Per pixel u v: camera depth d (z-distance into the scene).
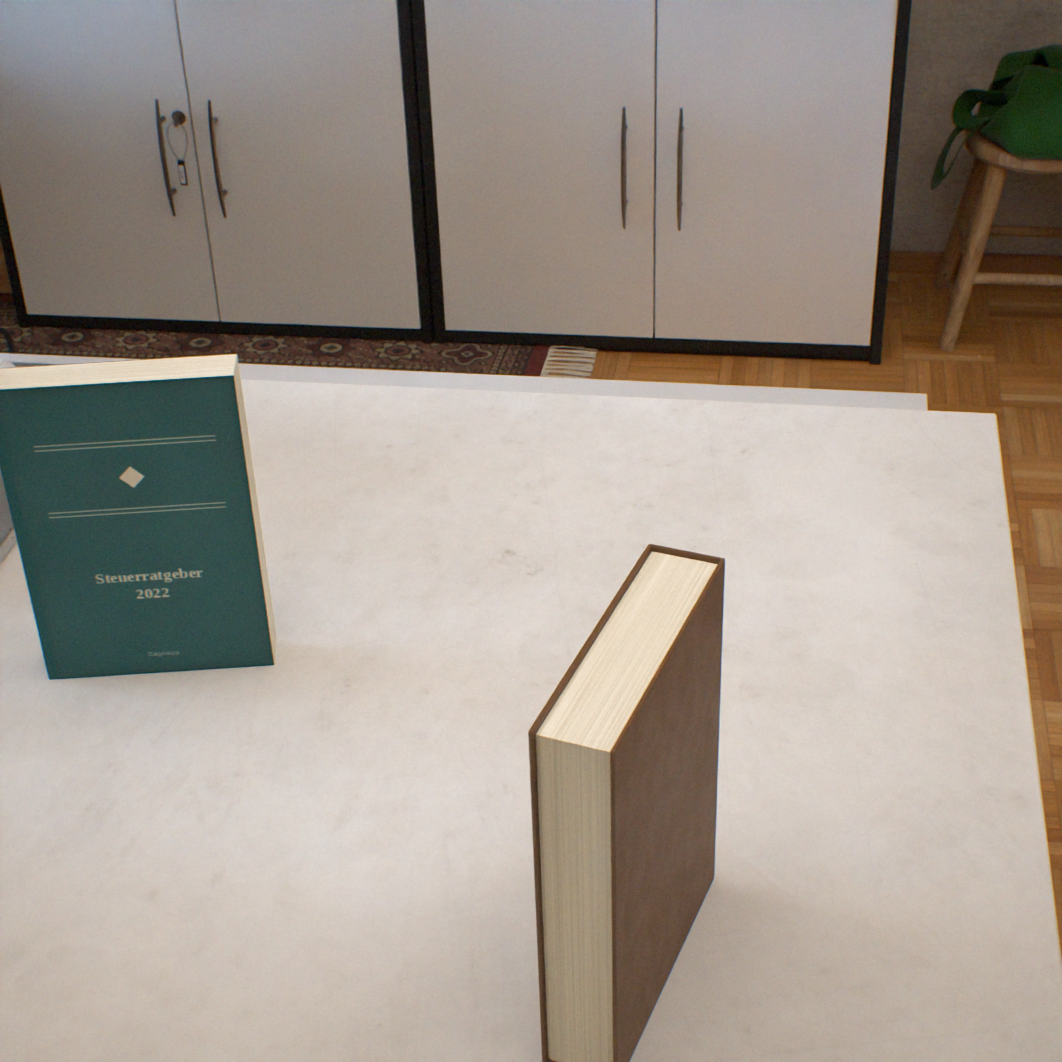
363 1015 0.880
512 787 1.016
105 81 3.095
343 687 1.099
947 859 0.954
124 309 3.343
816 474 1.284
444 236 3.156
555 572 1.193
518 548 1.219
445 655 1.122
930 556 1.192
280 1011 0.884
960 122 3.124
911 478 1.274
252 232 3.212
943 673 1.087
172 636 1.103
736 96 2.933
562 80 2.964
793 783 1.009
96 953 0.921
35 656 1.138
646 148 3.007
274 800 1.014
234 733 1.066
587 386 1.413
